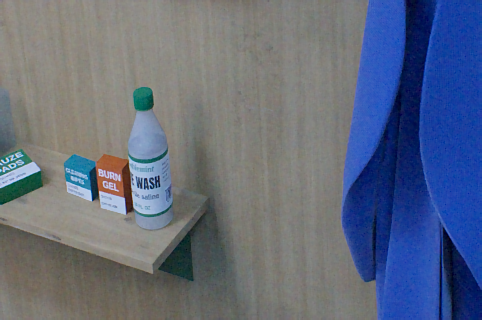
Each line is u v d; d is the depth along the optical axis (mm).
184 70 2168
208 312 2361
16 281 2613
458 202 1793
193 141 2219
